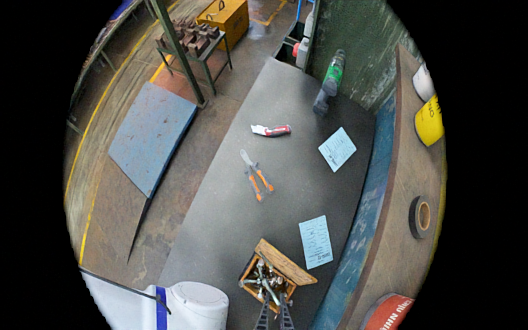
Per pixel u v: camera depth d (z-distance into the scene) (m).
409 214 0.212
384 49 0.550
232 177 0.682
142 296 0.314
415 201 0.207
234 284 0.590
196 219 0.652
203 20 1.614
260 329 0.244
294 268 0.444
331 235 0.610
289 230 0.625
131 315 0.260
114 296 0.258
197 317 0.326
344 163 0.669
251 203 0.655
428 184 0.221
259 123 0.728
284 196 0.654
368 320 0.171
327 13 0.598
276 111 0.737
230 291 0.584
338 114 0.721
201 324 0.324
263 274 0.580
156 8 0.763
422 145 0.239
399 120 0.261
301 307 0.555
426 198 0.200
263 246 0.475
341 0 0.504
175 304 0.331
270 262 0.533
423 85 0.234
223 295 0.430
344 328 0.187
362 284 0.206
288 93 0.756
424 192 0.219
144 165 1.549
